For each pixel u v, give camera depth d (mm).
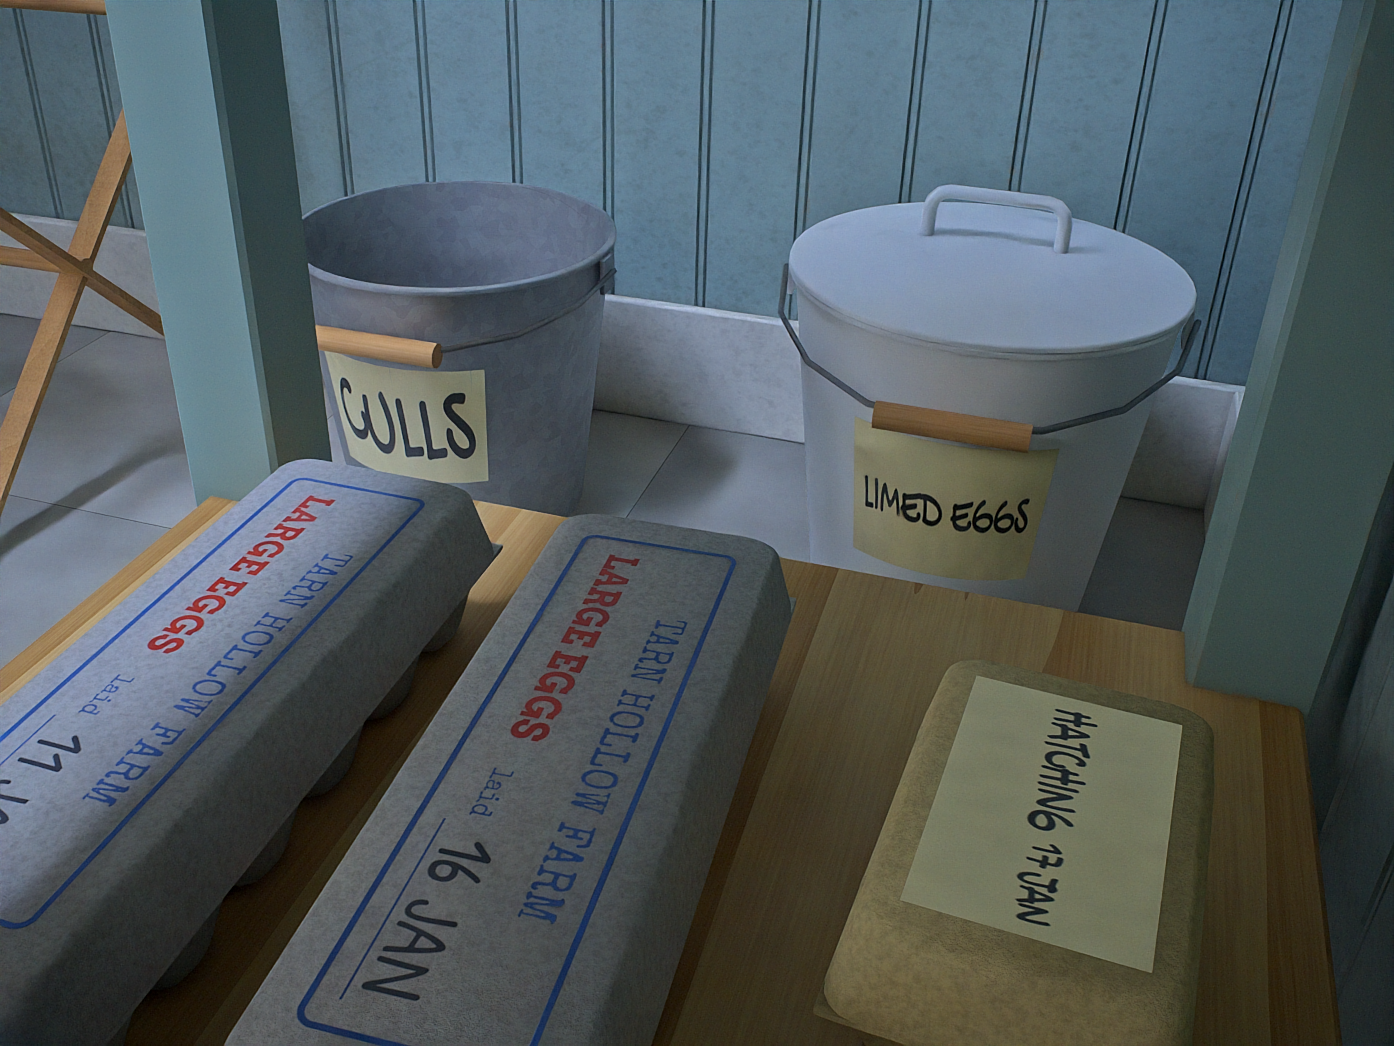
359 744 535
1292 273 490
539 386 941
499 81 1096
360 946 360
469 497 569
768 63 1024
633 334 1162
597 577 516
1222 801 518
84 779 412
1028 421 786
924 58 989
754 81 1034
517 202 1063
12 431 991
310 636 479
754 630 496
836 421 851
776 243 1094
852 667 586
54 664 461
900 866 390
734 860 486
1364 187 460
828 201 1064
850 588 639
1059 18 946
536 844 394
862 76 1007
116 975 373
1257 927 464
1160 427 1061
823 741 544
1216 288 1009
